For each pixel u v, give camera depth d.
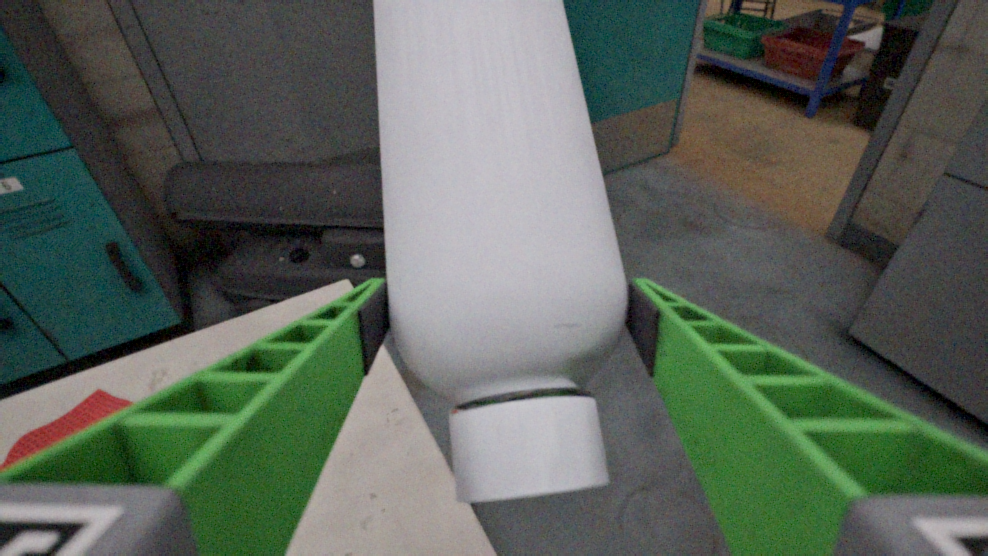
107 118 1.528
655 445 1.259
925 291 1.212
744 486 0.078
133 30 1.438
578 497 1.169
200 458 0.062
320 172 1.390
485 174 0.130
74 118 1.236
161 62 1.519
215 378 0.085
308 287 1.448
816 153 2.350
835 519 0.056
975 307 1.132
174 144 1.654
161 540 0.053
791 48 2.653
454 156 0.134
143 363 0.542
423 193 0.135
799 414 0.083
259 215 1.417
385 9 0.170
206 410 0.086
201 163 1.467
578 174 0.139
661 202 2.091
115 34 1.429
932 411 1.295
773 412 0.071
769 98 2.855
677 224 1.968
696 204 2.068
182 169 1.448
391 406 0.486
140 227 1.461
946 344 1.211
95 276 1.334
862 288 1.650
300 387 0.089
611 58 1.933
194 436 0.071
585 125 0.154
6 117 1.070
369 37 1.762
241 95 1.672
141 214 1.534
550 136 0.138
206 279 1.842
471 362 0.125
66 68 1.338
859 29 3.180
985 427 1.254
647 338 0.128
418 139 0.142
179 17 1.480
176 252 1.835
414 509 0.409
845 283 1.672
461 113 0.138
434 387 0.141
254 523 0.073
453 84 0.142
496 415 0.125
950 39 1.359
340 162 1.964
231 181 1.408
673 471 1.206
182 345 0.560
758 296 1.644
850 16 2.327
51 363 1.405
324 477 0.434
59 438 0.468
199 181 1.422
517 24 0.150
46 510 0.053
